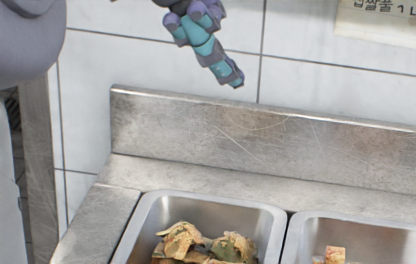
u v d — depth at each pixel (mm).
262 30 1081
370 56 1085
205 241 1106
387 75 1096
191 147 1157
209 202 1104
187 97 1123
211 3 523
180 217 1117
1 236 237
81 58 1128
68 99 1163
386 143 1124
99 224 1048
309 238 1108
